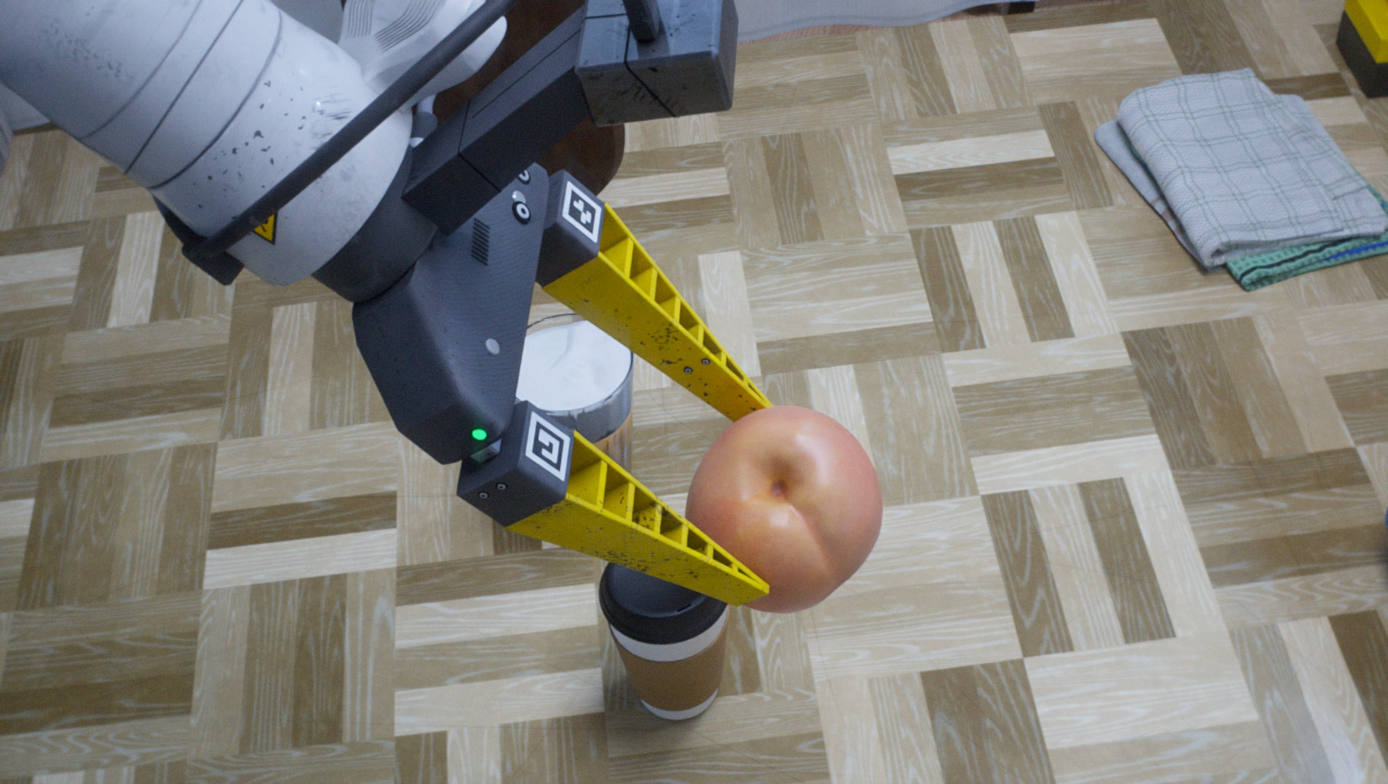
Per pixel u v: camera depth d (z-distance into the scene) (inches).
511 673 37.71
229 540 40.67
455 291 22.27
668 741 36.33
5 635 39.23
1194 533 38.94
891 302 44.38
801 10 51.80
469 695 37.40
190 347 45.01
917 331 43.65
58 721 37.59
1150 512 39.42
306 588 39.59
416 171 21.68
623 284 25.69
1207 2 51.90
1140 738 35.58
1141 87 49.42
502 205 23.74
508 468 22.21
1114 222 45.80
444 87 21.22
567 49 20.05
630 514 23.65
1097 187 46.74
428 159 21.58
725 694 37.00
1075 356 42.74
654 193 47.75
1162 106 46.64
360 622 38.87
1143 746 35.45
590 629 38.34
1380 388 41.38
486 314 22.58
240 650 38.56
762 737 36.24
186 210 20.80
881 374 42.77
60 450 42.92
